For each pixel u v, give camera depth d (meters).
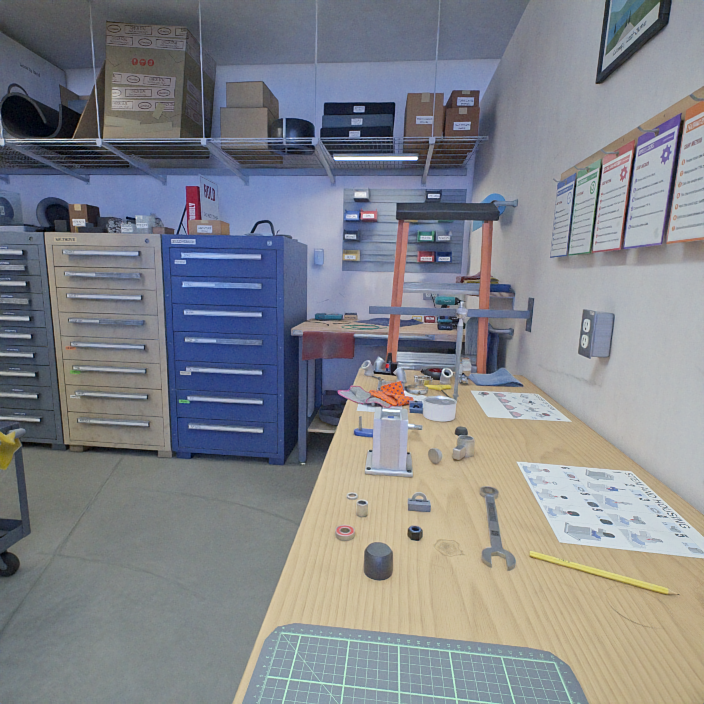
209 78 2.829
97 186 3.382
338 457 0.896
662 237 0.829
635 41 0.978
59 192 3.422
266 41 2.819
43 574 1.787
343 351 2.580
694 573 0.566
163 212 3.363
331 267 3.301
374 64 3.032
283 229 3.290
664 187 0.829
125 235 2.666
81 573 1.797
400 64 3.015
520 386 1.519
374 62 3.030
